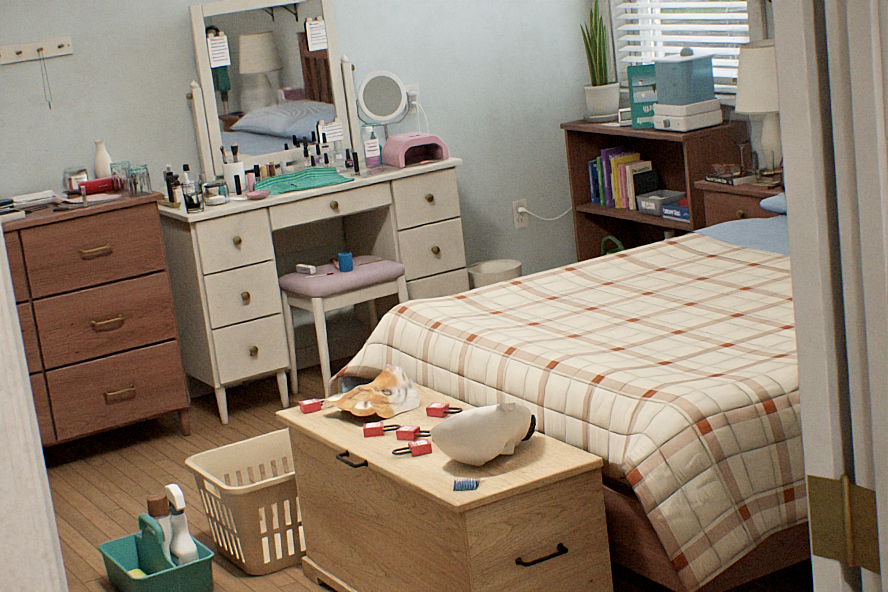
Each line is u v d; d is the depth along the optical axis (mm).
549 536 3613
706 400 3497
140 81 5919
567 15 6781
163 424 5898
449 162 6056
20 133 5731
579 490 3636
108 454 5633
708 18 6229
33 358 5377
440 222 6091
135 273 5509
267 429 5688
